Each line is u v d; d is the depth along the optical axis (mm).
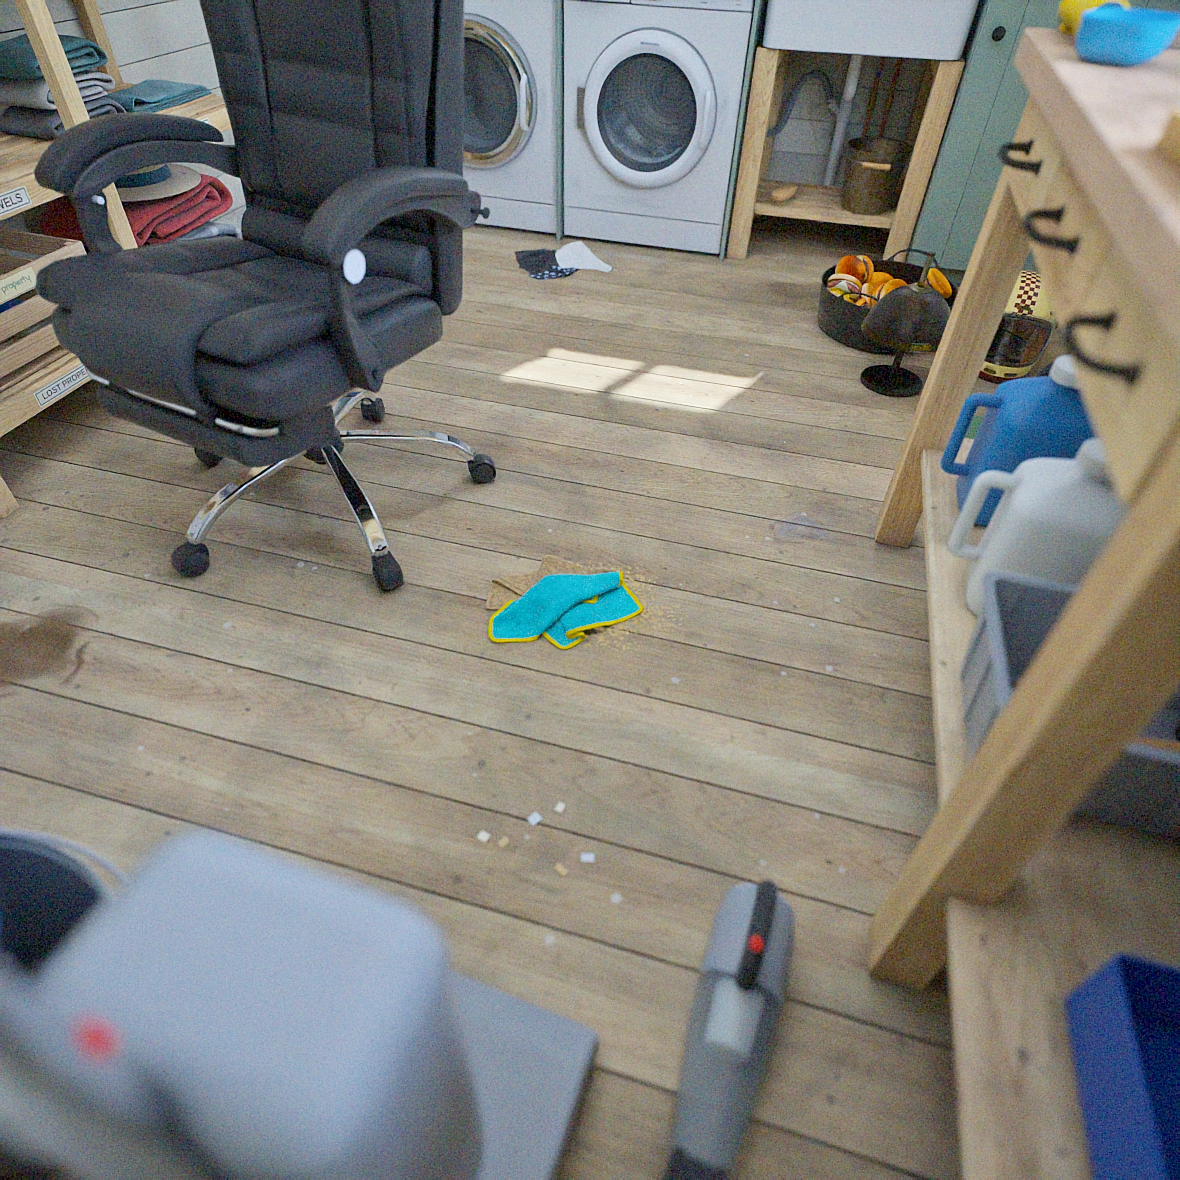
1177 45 1036
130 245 1861
